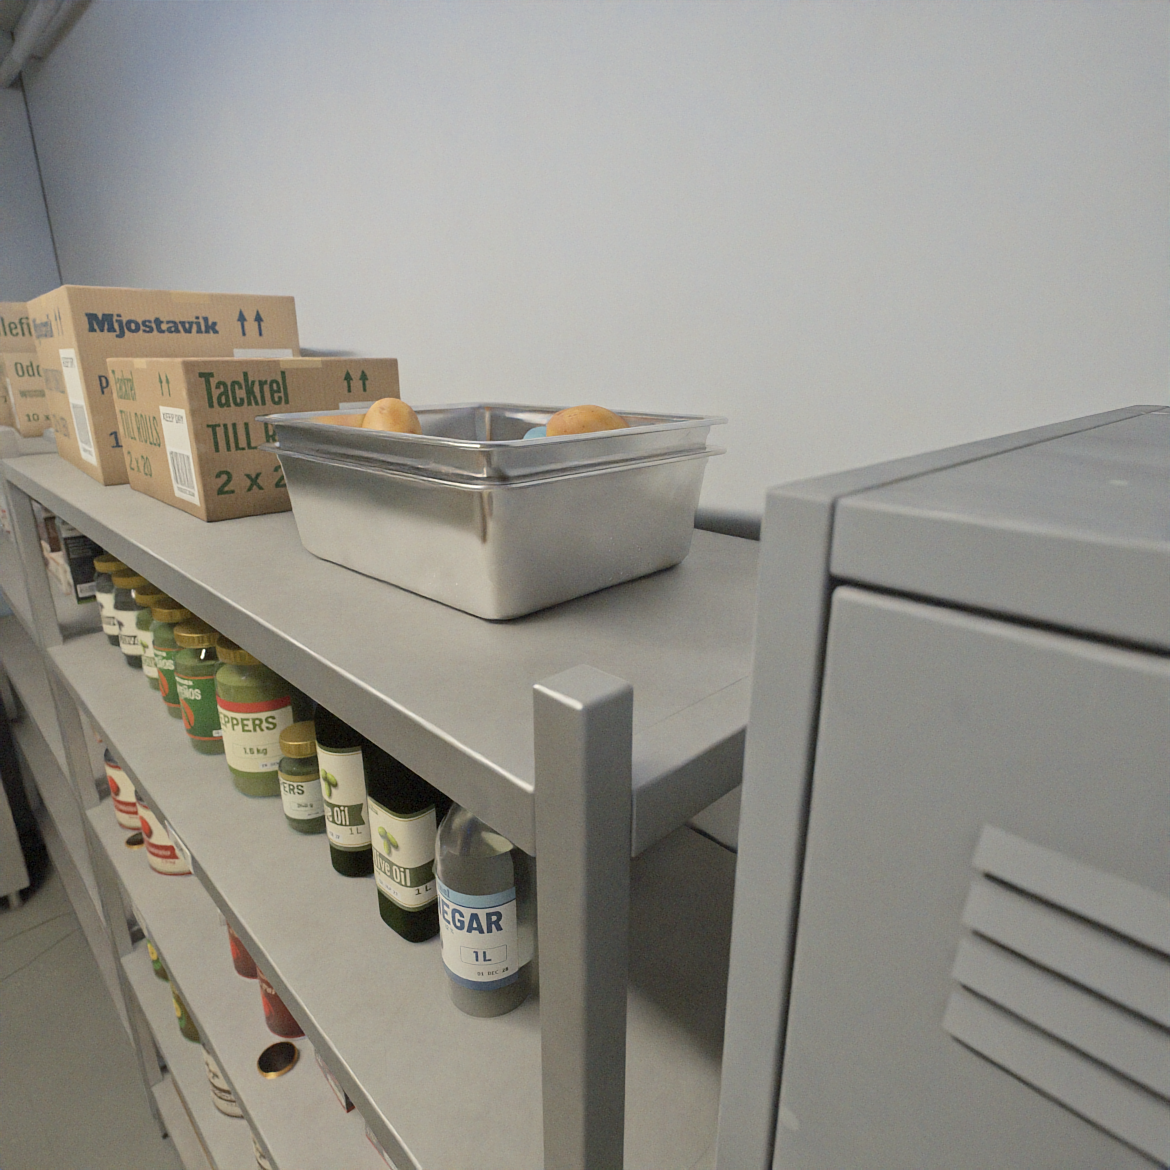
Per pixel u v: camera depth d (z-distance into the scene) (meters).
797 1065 0.222
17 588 1.756
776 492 0.186
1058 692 0.149
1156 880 0.143
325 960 0.674
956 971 0.174
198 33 1.392
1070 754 0.149
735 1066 0.241
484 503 0.448
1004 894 0.165
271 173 1.300
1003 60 0.506
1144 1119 0.153
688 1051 0.585
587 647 0.451
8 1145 1.778
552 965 0.318
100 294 0.962
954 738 0.166
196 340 1.046
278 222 1.320
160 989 1.537
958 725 0.165
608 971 0.316
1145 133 0.461
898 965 0.189
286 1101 0.916
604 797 0.287
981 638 0.157
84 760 1.485
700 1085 0.558
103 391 0.987
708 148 0.680
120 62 1.719
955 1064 0.183
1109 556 0.137
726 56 0.649
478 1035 0.599
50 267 2.541
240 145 1.364
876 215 0.587
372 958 0.676
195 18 1.388
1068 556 0.142
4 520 2.182
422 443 0.453
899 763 0.177
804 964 0.211
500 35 0.837
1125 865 0.146
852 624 0.178
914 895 0.181
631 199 0.755
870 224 0.591
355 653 0.443
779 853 0.209
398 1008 0.624
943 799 0.171
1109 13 0.462
